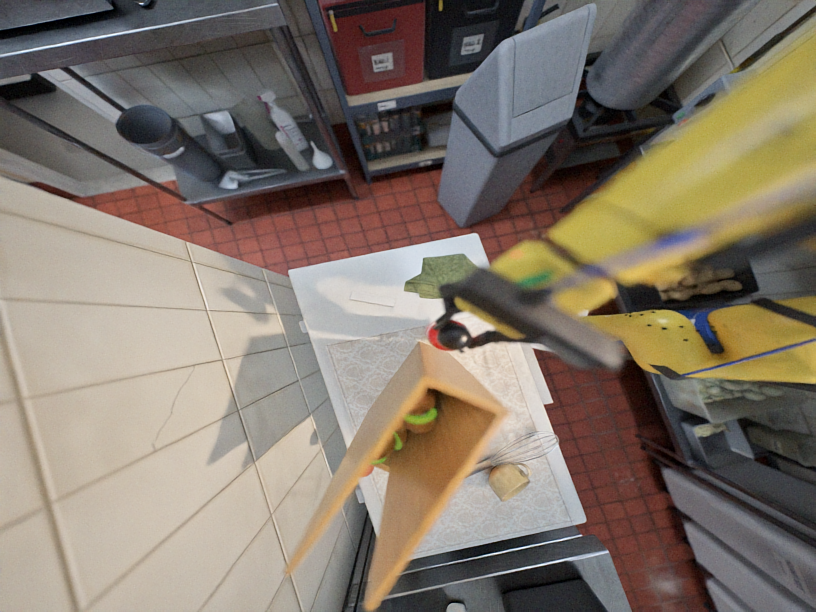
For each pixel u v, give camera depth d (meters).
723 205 0.079
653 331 0.332
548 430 0.482
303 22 0.826
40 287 0.227
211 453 0.326
